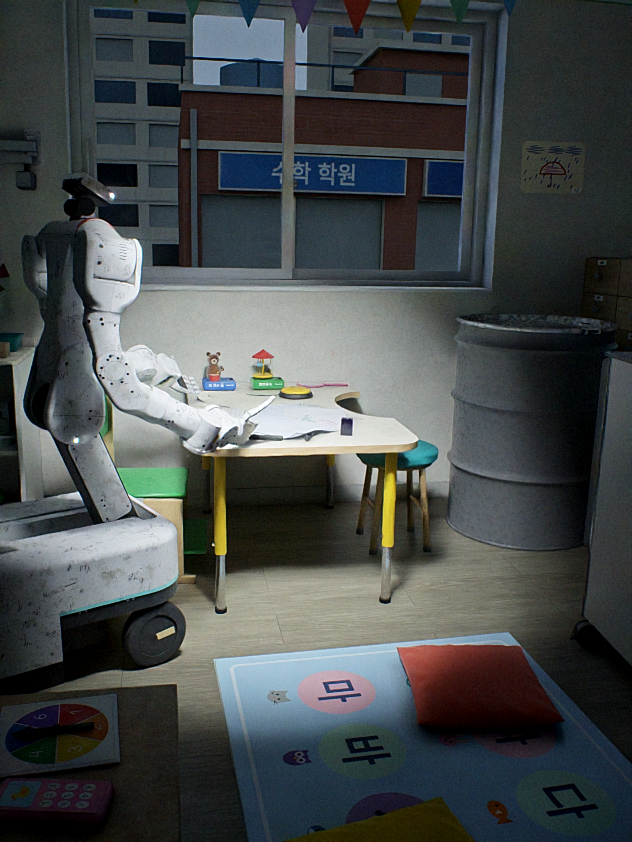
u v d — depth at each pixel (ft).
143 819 2.356
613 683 6.866
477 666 6.570
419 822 4.791
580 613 8.199
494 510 9.954
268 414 8.857
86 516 7.399
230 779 5.545
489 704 6.124
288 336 10.970
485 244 11.510
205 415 6.563
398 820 4.816
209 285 10.725
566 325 10.515
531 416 9.511
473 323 9.774
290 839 4.772
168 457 11.060
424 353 11.374
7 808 2.300
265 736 6.017
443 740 6.006
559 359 9.336
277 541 10.052
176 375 8.606
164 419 6.371
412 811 4.942
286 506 11.398
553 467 9.644
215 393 9.832
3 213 9.959
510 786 5.491
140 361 8.125
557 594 8.647
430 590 8.701
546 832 5.048
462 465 10.235
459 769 5.669
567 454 9.636
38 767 2.557
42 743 2.682
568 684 6.845
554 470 9.654
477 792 5.426
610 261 10.775
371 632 7.729
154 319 10.596
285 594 8.535
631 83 11.003
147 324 10.594
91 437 6.695
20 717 2.827
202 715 6.302
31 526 7.091
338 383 10.855
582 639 7.427
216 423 6.556
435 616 8.088
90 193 6.451
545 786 5.493
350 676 6.892
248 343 10.894
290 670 6.970
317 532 10.395
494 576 9.101
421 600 8.451
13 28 9.494
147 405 6.270
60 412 6.486
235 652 7.297
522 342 9.374
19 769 2.544
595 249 11.473
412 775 5.596
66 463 7.059
